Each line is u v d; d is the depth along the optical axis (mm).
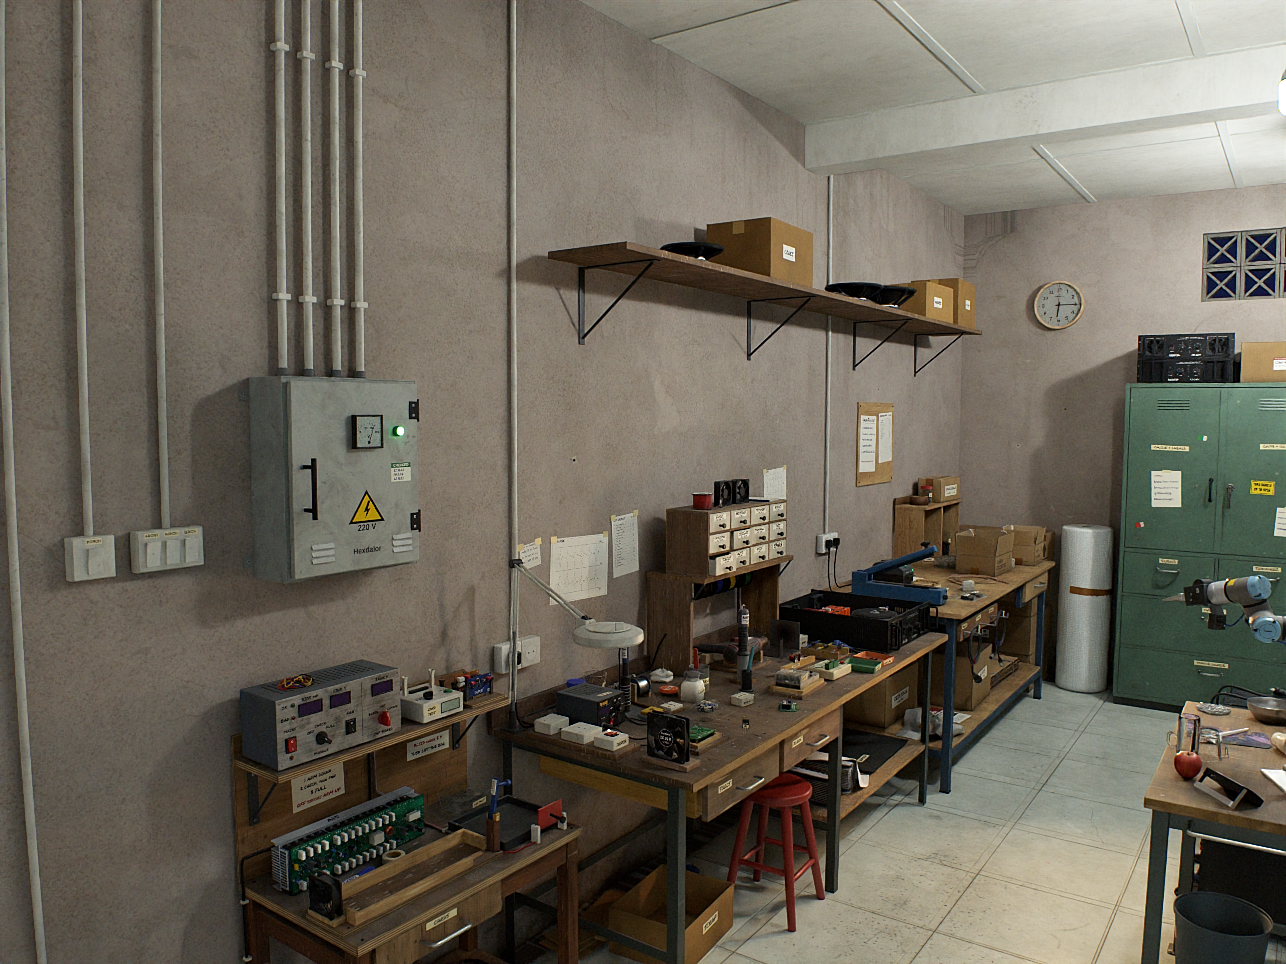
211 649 2183
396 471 2411
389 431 2387
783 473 4475
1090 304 6090
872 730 4628
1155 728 5234
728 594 4111
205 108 2106
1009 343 6408
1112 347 6028
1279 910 3019
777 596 4031
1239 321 5597
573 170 3152
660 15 3254
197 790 2165
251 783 2248
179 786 2129
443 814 2655
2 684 1819
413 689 2599
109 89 1931
